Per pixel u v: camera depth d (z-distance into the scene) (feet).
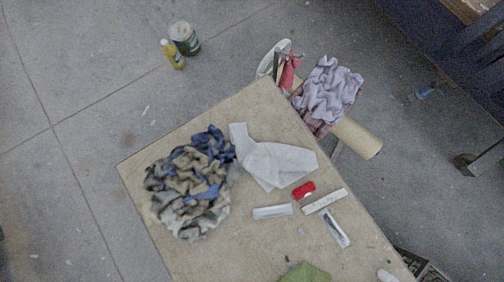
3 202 4.758
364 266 2.198
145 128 5.082
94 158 4.944
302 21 5.650
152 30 5.630
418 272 3.523
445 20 2.526
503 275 4.377
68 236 4.602
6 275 4.448
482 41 2.344
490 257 4.452
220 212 2.259
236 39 5.554
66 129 5.092
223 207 2.111
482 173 4.372
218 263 2.215
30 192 4.798
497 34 2.088
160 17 5.710
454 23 2.458
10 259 4.514
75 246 4.560
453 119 5.066
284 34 5.573
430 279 4.313
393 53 5.435
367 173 4.824
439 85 4.200
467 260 4.444
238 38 5.560
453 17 2.429
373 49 5.463
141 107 5.191
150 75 5.364
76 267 4.476
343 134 3.327
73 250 4.544
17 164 4.930
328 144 4.967
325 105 2.946
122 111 5.174
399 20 3.218
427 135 4.992
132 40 5.573
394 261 2.206
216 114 2.547
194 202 2.129
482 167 4.269
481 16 2.109
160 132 5.059
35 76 5.382
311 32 5.579
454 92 5.205
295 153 2.416
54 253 4.535
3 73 5.408
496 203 4.671
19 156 4.968
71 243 4.573
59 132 5.078
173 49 4.751
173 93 5.259
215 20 5.677
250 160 2.398
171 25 4.911
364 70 5.345
